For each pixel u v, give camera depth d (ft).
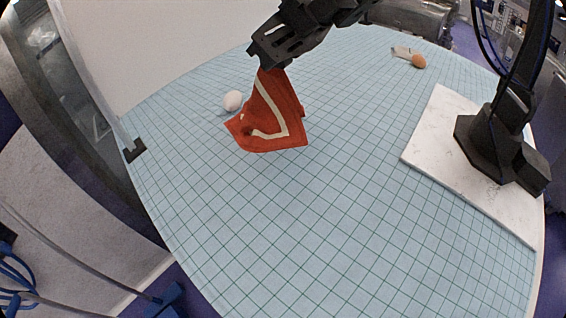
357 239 0.882
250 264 0.858
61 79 6.794
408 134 1.254
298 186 1.095
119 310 2.512
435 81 1.689
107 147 5.681
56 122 1.167
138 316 2.503
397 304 0.663
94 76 1.374
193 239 0.949
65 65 6.676
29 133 0.878
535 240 0.566
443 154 1.083
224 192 1.113
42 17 4.327
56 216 1.345
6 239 0.693
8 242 0.716
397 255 0.802
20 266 0.847
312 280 0.791
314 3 0.614
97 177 1.696
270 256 0.876
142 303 2.683
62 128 1.275
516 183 0.842
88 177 1.597
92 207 1.767
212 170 1.219
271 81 1.149
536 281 0.438
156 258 2.992
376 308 0.672
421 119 1.296
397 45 2.310
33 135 0.916
